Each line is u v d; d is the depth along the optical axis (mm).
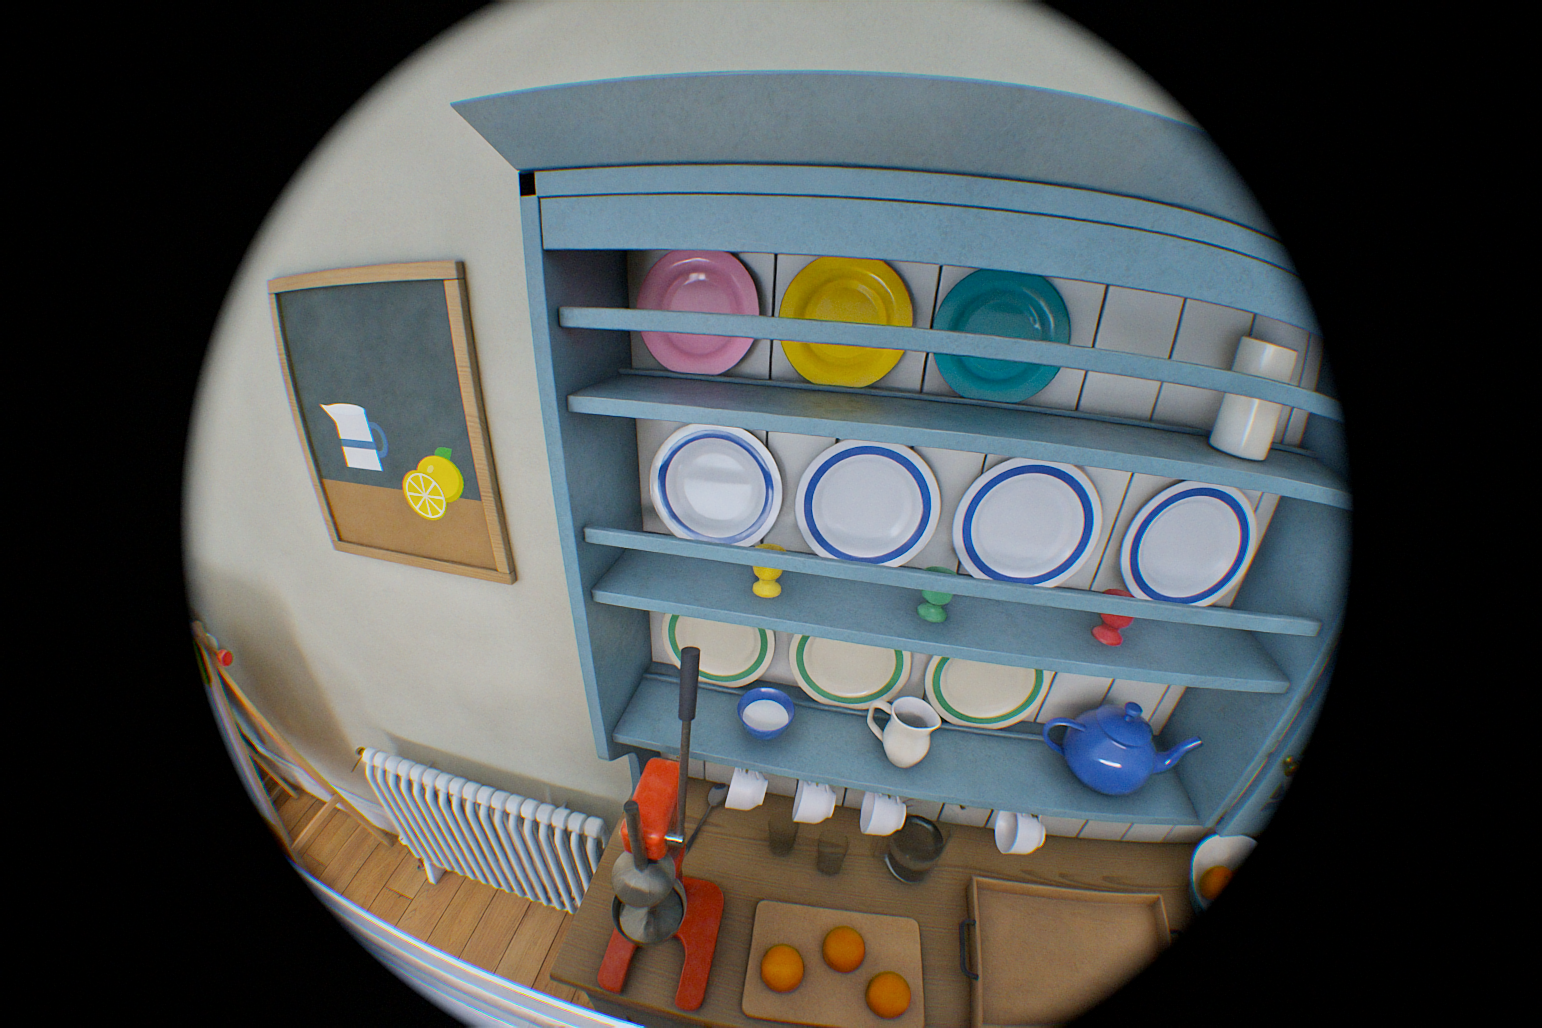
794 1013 713
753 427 551
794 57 562
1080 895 864
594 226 472
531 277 502
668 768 712
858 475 740
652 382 653
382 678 1286
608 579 722
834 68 560
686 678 599
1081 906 865
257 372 924
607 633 769
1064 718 765
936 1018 711
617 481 739
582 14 568
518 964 1404
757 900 896
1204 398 606
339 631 1238
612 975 737
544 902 1433
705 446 763
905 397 639
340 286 791
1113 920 830
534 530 953
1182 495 650
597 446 667
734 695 919
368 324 814
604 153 430
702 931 815
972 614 688
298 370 885
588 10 565
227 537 1194
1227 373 434
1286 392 426
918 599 714
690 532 804
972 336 471
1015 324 612
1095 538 694
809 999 733
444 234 735
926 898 904
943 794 751
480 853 1380
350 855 1618
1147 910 836
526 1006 326
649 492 824
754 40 559
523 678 1152
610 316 526
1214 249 378
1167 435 570
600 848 1442
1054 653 619
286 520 1097
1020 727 872
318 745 1591
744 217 446
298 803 1751
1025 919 852
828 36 544
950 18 509
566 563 658
